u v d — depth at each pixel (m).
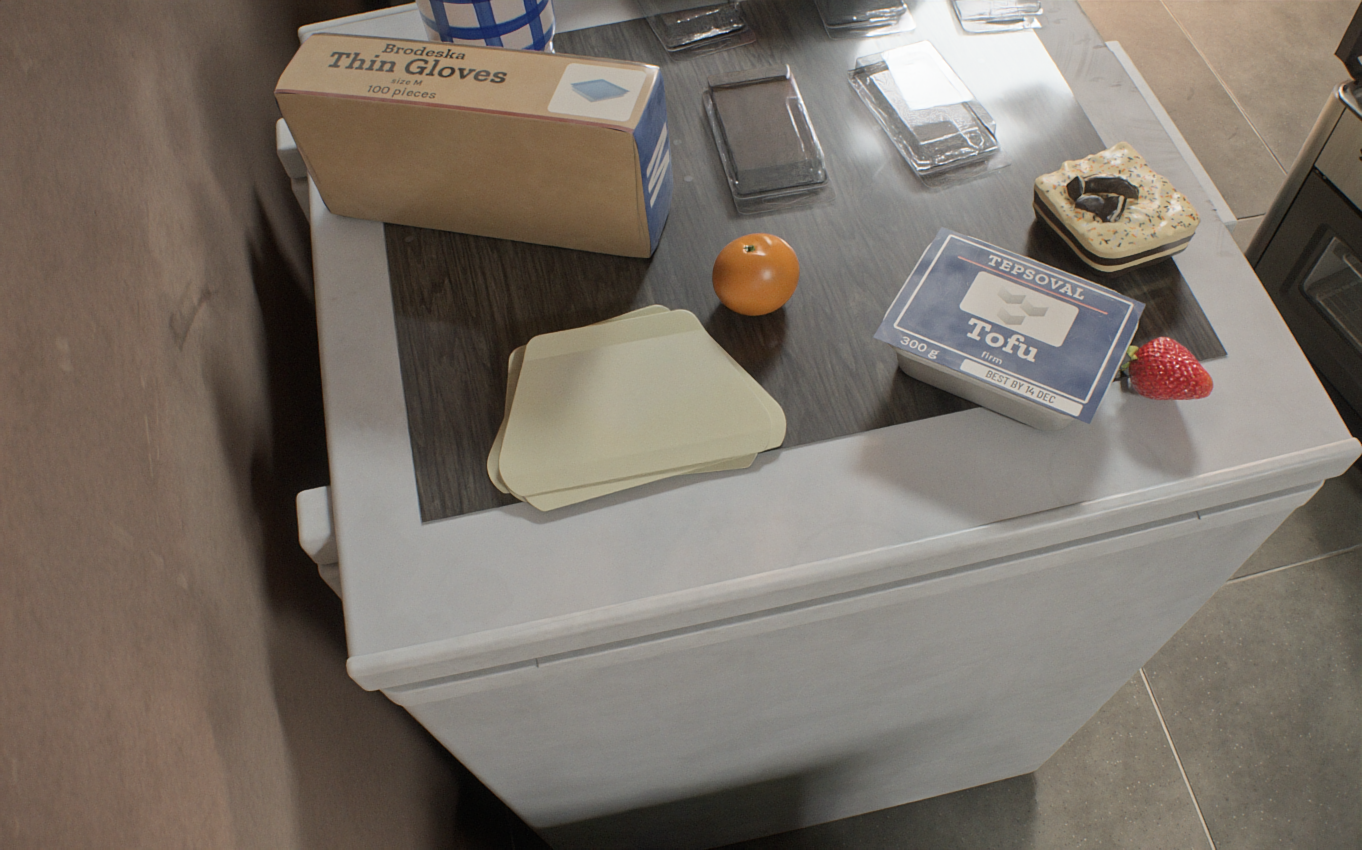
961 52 0.810
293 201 1.031
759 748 0.932
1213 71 1.981
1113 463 0.638
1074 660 0.906
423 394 0.684
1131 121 0.771
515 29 0.771
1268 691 1.410
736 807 1.142
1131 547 0.678
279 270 0.926
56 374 0.484
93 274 0.547
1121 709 1.413
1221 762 1.369
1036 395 0.610
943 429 0.655
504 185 0.690
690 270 0.721
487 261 0.733
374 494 0.653
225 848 0.538
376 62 0.663
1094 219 0.675
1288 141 1.885
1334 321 1.568
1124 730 1.399
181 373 0.645
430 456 0.662
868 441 0.654
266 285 0.875
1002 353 0.625
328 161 0.706
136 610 0.511
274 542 0.748
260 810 0.598
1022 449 0.646
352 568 0.630
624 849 1.229
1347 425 1.544
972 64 0.804
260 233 0.890
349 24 0.865
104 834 0.425
